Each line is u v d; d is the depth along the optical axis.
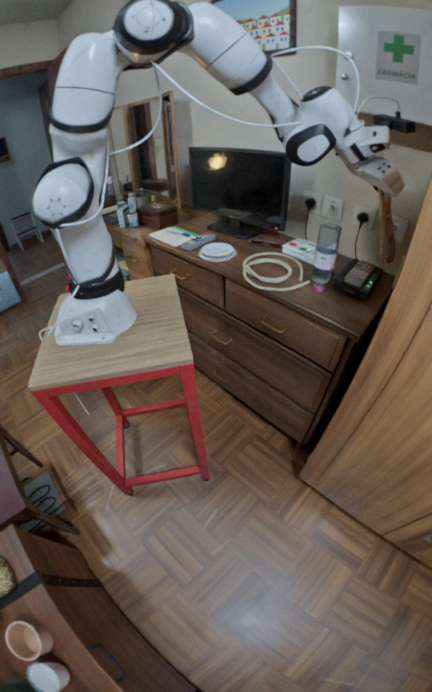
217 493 1.077
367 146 0.462
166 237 1.145
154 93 1.192
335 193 0.907
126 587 0.774
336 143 0.475
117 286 0.595
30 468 1.114
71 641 0.349
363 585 0.742
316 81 0.699
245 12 0.638
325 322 0.713
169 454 1.214
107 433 1.290
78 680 0.274
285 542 0.911
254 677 0.520
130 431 1.302
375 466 0.658
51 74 1.515
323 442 0.785
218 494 1.073
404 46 0.386
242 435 1.286
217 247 1.023
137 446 1.242
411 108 0.486
